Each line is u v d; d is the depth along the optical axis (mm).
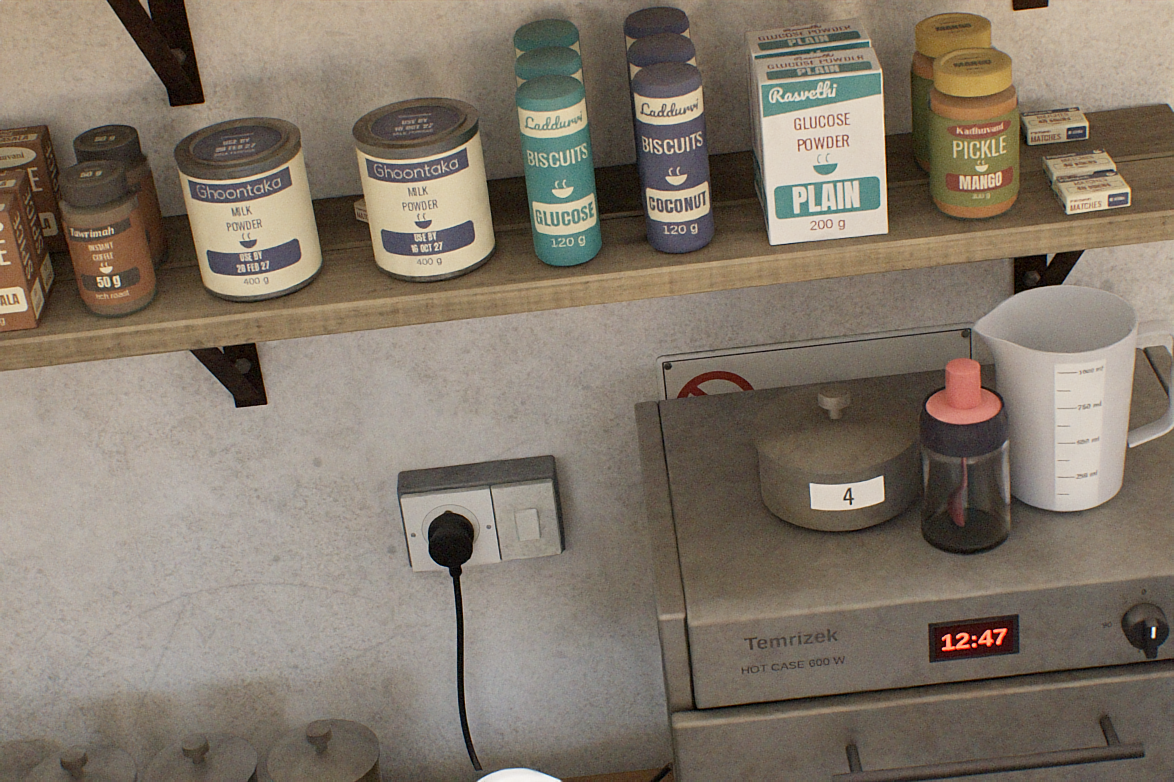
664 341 1993
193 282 1782
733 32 1844
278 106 1863
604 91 1867
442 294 1718
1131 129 1845
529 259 1753
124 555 2091
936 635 1648
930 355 2006
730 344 1997
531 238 1786
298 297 1737
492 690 2190
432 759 2232
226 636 2144
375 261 1763
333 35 1832
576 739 2225
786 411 1748
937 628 1644
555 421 2032
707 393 2019
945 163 1705
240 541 2088
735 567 1692
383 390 2009
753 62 1713
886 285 1972
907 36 1851
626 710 2209
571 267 1732
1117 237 1713
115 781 2030
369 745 2039
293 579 2112
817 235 1721
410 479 2036
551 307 1726
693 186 1696
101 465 2039
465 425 2031
